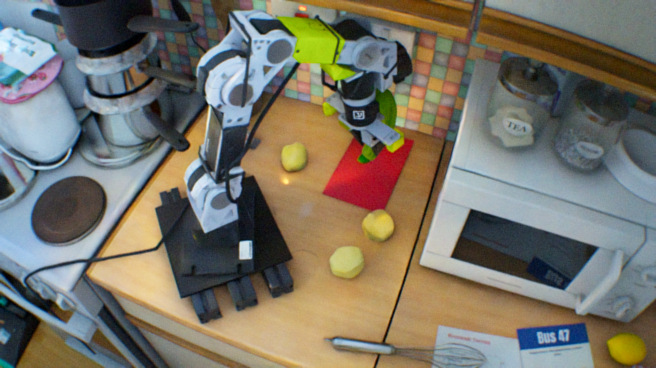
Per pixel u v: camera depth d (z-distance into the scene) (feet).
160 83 3.333
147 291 2.748
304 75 3.641
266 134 3.594
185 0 3.470
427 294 2.782
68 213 3.083
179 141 2.948
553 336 2.578
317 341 2.590
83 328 3.110
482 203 2.270
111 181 3.307
